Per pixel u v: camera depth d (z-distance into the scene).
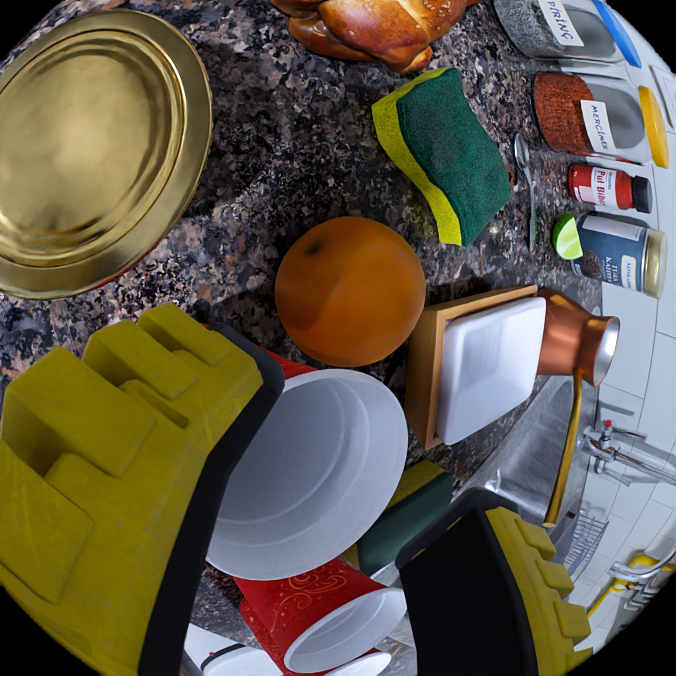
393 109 0.217
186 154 0.103
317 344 0.190
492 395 0.319
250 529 0.148
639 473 0.635
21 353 0.155
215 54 0.171
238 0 0.164
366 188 0.246
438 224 0.282
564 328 0.355
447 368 0.264
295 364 0.140
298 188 0.221
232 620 0.275
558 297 0.375
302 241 0.199
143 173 0.099
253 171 0.204
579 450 0.634
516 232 0.348
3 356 0.149
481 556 0.053
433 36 0.191
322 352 0.193
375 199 0.251
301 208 0.225
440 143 0.235
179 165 0.103
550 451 0.659
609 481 0.736
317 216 0.232
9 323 0.149
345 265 0.178
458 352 0.254
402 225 0.269
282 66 0.194
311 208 0.228
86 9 0.115
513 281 0.362
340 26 0.167
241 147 0.196
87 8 0.115
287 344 0.242
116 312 0.182
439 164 0.239
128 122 0.092
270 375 0.058
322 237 0.192
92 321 0.176
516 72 0.305
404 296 0.183
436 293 0.303
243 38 0.176
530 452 0.707
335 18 0.164
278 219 0.219
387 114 0.222
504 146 0.313
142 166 0.099
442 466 0.371
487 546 0.054
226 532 0.137
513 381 0.337
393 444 0.151
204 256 0.201
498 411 0.307
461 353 0.254
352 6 0.159
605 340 0.372
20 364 0.156
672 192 0.331
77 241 0.094
